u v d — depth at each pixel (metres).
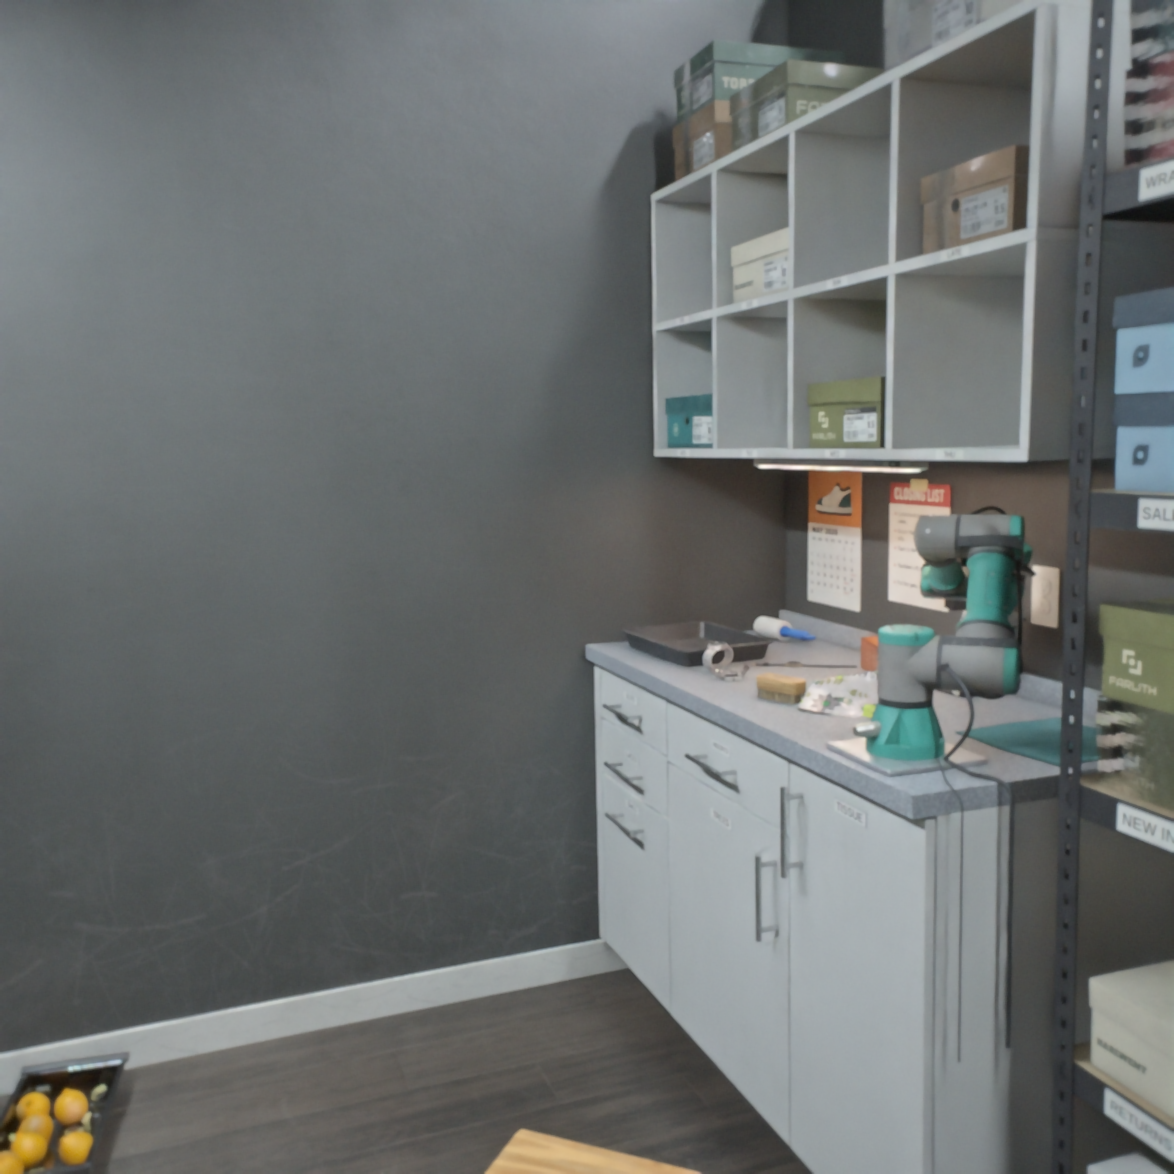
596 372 2.938
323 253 2.670
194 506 2.634
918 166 1.992
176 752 2.682
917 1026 1.781
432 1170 2.310
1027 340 1.710
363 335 2.723
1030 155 1.744
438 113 2.726
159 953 2.722
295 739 2.775
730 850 2.344
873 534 2.793
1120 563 2.085
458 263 2.782
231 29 2.551
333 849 2.839
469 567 2.878
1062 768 1.682
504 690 2.948
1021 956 1.818
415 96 2.703
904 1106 1.830
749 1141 2.380
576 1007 2.944
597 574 3.002
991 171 1.781
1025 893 1.806
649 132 2.915
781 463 2.554
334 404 2.717
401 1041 2.800
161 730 2.665
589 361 2.928
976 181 1.813
